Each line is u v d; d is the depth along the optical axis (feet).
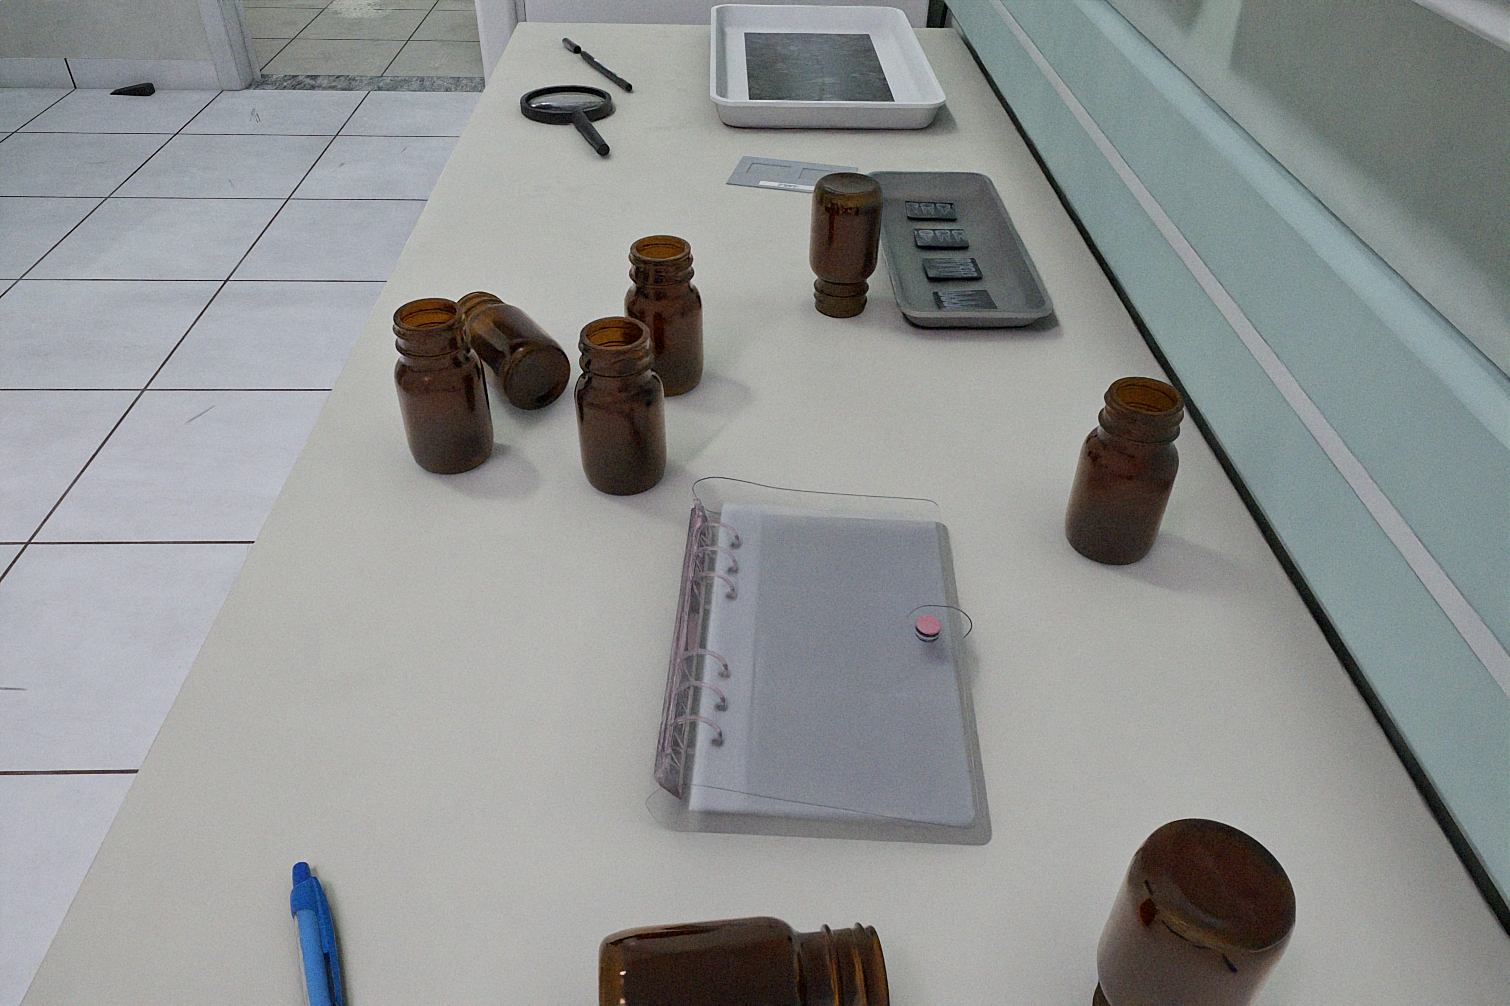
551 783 1.497
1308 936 1.344
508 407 2.216
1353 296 1.550
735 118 3.460
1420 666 1.404
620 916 1.344
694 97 3.722
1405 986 1.296
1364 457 1.525
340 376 2.294
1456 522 1.335
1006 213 2.864
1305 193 1.749
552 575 1.826
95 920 1.324
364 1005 1.250
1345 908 1.375
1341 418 1.581
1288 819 1.478
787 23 4.320
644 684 1.641
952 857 1.420
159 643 5.169
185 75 11.161
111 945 1.300
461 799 1.473
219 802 1.460
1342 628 1.580
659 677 1.653
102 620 5.279
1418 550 1.404
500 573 1.827
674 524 1.937
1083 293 2.662
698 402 2.246
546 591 1.795
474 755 1.531
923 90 3.701
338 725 1.567
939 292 2.615
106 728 4.767
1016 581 1.840
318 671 1.647
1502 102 1.411
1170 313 2.176
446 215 2.931
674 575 1.832
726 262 2.750
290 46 12.480
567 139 3.388
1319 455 1.639
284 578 1.805
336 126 10.530
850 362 2.384
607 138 3.403
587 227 2.892
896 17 4.283
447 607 1.760
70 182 9.347
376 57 12.235
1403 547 1.434
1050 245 2.871
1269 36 2.005
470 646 1.694
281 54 12.242
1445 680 1.356
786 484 2.036
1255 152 1.888
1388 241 1.651
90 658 5.085
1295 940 1.339
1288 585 1.848
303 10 13.648
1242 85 2.109
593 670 1.661
